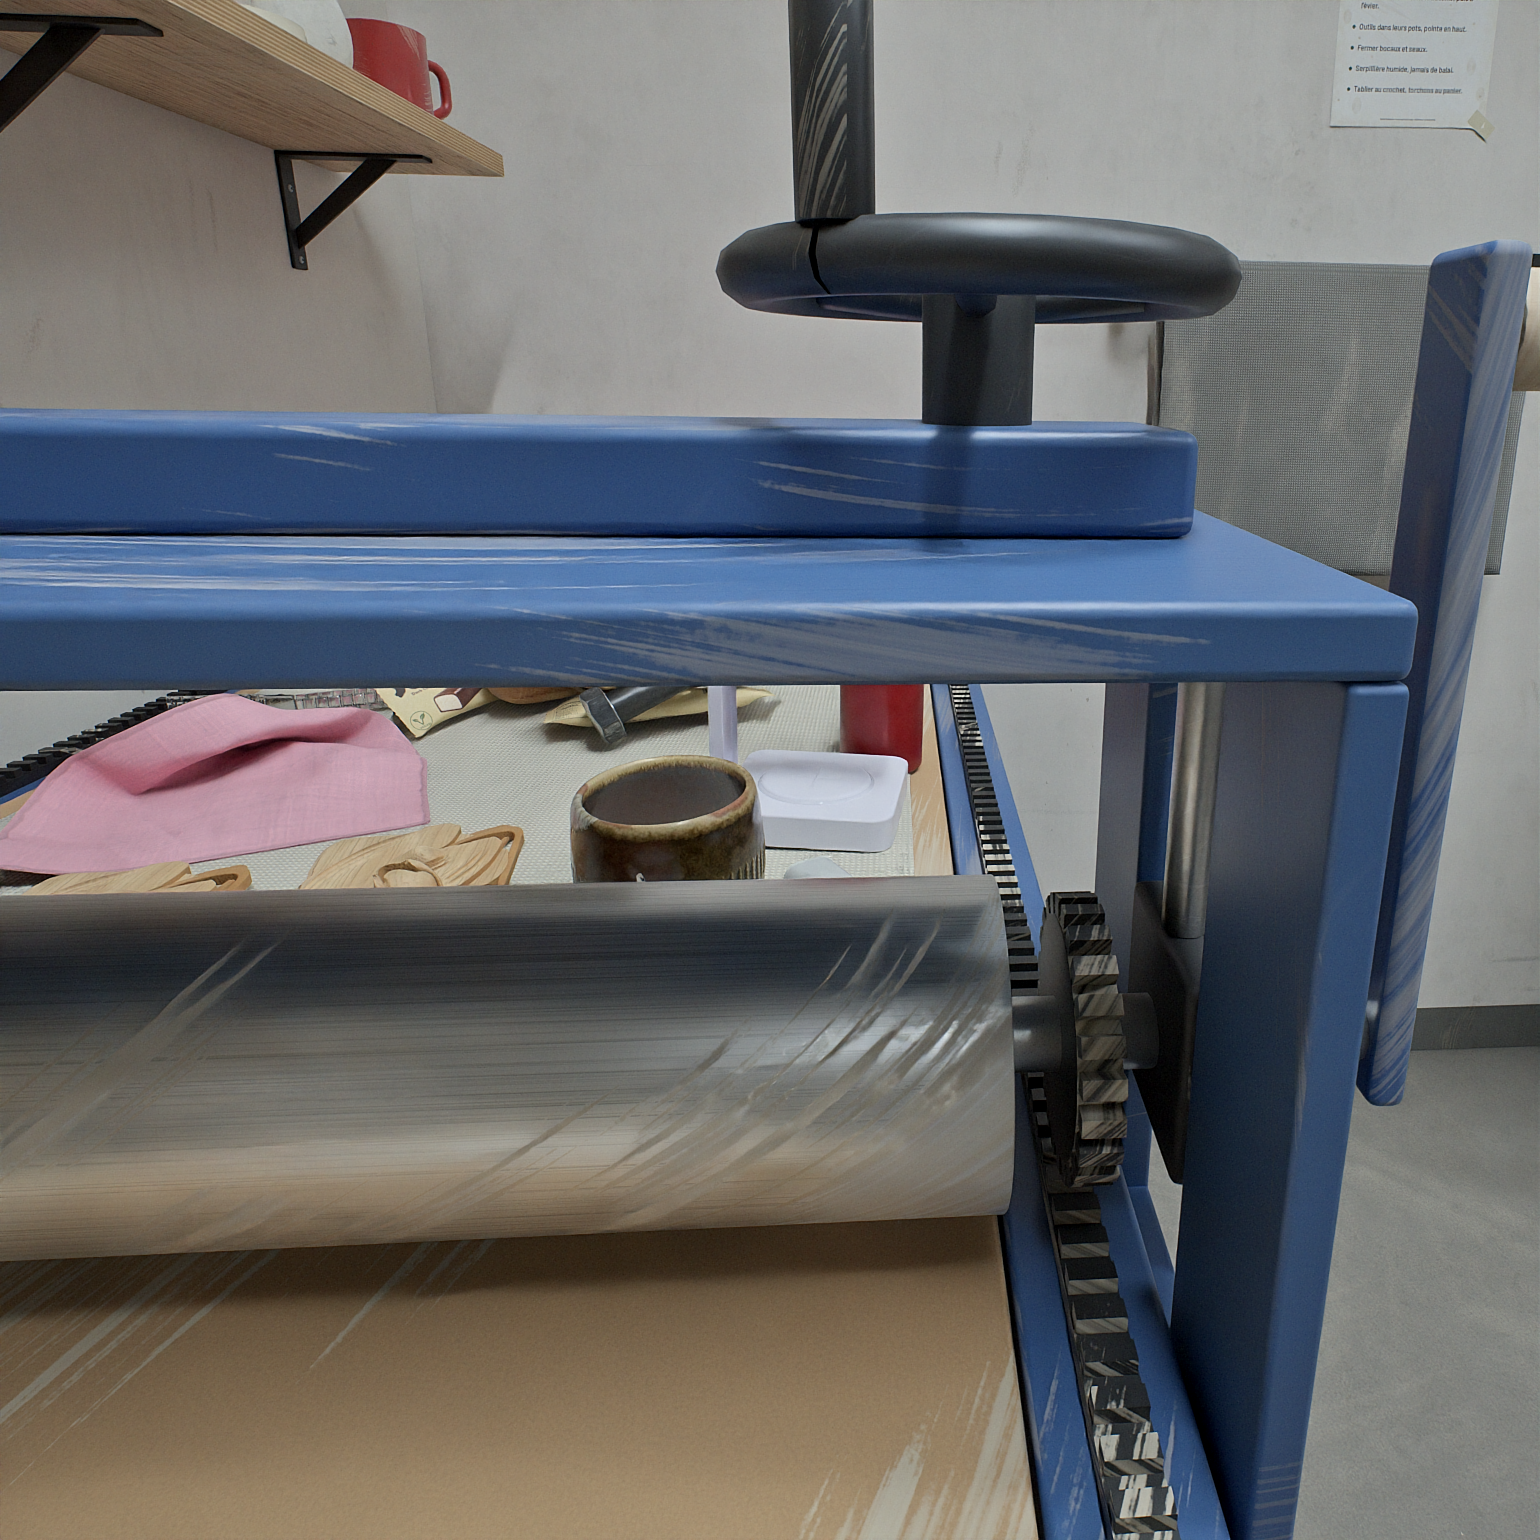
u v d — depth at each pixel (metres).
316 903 0.285
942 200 1.339
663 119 1.289
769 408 1.395
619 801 0.518
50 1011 0.253
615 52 1.265
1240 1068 0.237
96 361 0.779
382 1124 0.251
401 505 0.226
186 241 0.879
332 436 0.221
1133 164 1.344
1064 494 0.236
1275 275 1.309
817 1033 0.262
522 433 0.224
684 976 0.267
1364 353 1.338
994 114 1.316
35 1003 0.254
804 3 0.187
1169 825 0.294
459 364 1.350
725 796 0.528
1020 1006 0.306
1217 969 0.254
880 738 0.653
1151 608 0.173
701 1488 0.240
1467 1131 1.576
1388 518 1.409
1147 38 1.305
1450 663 0.270
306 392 1.058
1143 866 0.336
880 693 0.645
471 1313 0.284
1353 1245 1.363
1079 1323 0.276
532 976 0.265
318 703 0.764
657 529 0.232
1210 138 1.343
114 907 0.282
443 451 0.224
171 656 0.163
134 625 0.161
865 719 0.651
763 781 0.592
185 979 0.260
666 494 0.230
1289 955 0.207
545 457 0.226
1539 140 1.373
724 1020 0.262
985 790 0.636
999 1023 0.266
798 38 0.190
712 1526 0.232
